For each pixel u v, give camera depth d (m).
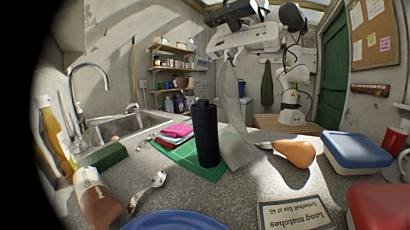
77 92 0.315
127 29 0.580
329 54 1.068
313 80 1.542
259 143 0.326
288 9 0.203
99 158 0.130
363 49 0.391
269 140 0.355
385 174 0.117
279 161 0.248
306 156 0.191
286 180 0.188
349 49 0.564
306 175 0.193
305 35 1.383
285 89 0.648
